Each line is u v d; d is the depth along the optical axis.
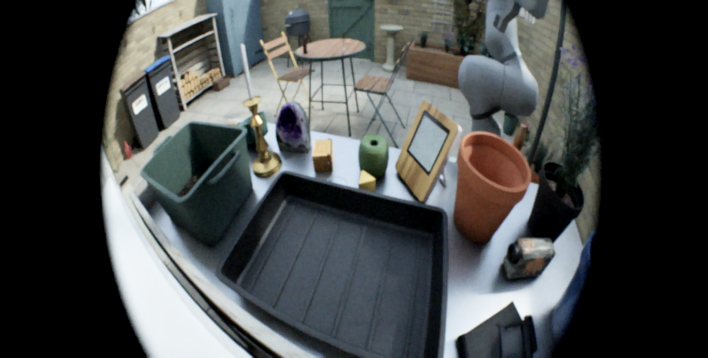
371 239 0.402
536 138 1.069
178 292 0.227
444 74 3.279
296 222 0.436
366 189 0.466
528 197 0.445
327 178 0.530
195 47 3.609
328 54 1.915
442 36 3.552
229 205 0.424
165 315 0.166
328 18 4.165
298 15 3.741
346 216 0.443
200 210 0.340
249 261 0.368
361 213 0.436
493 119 0.549
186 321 0.169
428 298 0.315
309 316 0.306
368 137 0.517
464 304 0.302
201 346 0.155
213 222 0.379
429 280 0.336
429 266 0.355
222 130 0.471
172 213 0.388
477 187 0.313
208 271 0.352
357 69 3.992
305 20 3.830
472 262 0.353
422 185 0.453
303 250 0.390
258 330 0.223
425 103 0.469
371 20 3.898
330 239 0.402
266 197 0.418
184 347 0.148
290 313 0.308
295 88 3.456
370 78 2.230
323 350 0.273
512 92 0.453
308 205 0.467
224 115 2.966
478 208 0.332
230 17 3.737
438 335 0.237
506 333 0.234
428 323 0.284
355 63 4.282
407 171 0.495
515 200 0.285
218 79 3.903
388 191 0.492
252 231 0.380
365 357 0.224
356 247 0.392
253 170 0.551
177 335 0.155
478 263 0.349
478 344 0.238
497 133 0.534
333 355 0.268
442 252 0.322
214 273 0.351
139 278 0.188
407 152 0.504
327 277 0.352
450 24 3.379
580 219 0.929
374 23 3.910
